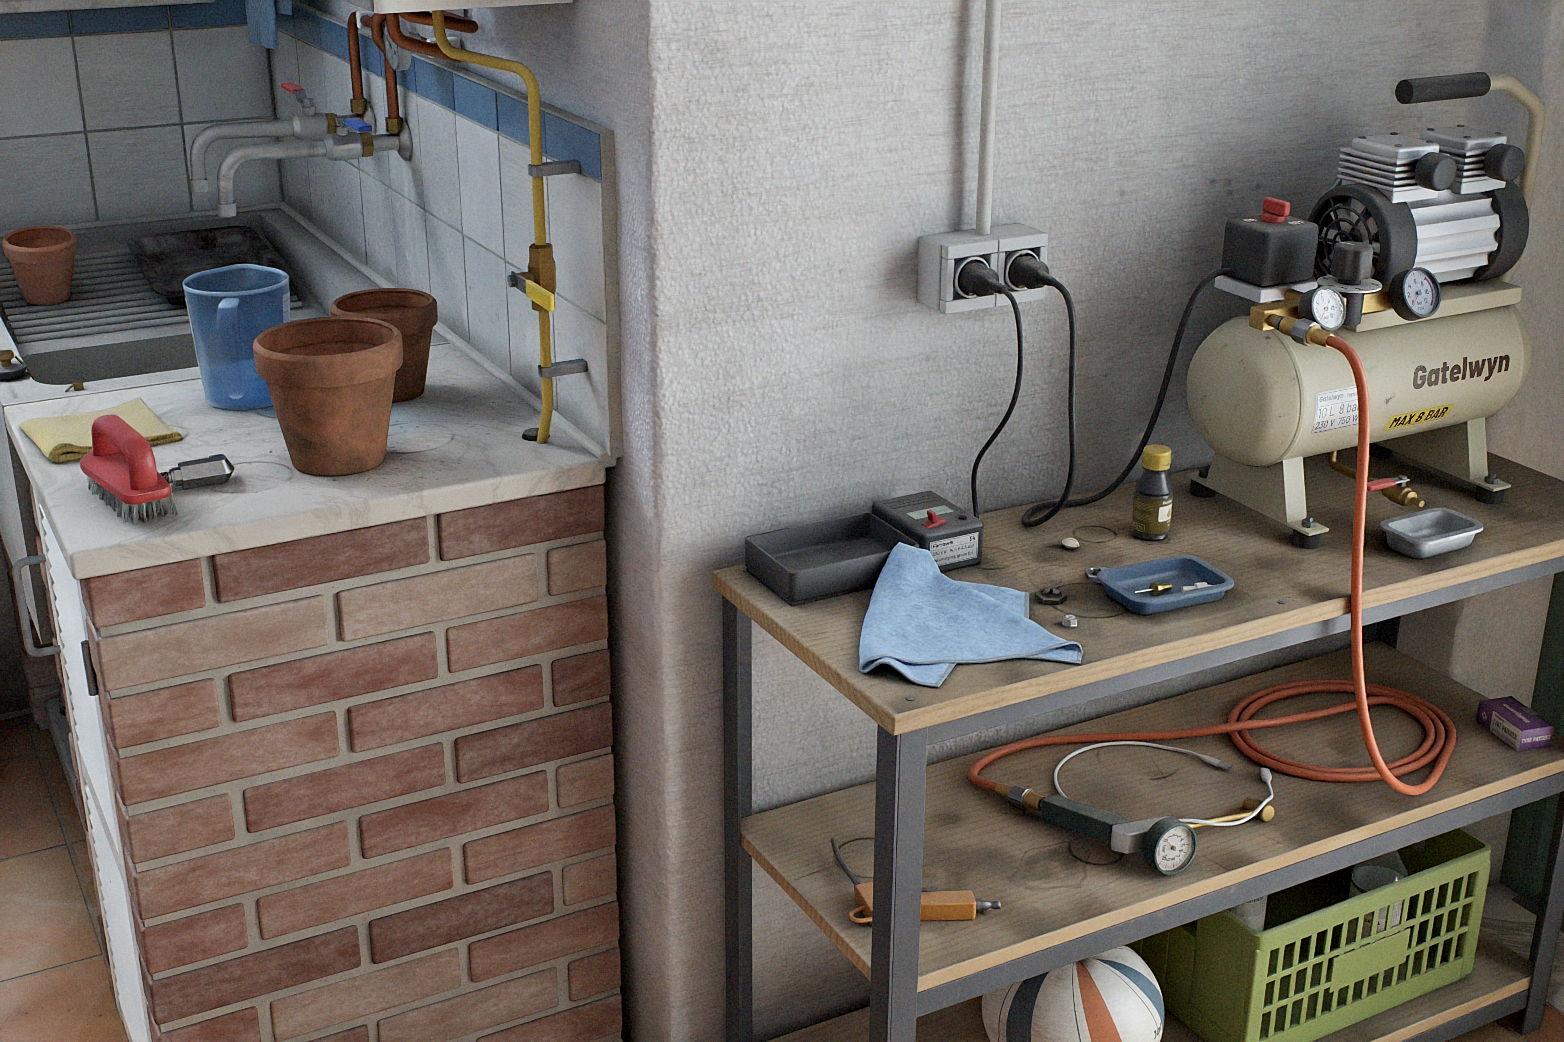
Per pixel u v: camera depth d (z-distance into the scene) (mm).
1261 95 2164
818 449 2034
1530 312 2356
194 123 3033
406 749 2022
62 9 2766
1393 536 2043
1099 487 2252
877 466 2082
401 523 1921
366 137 2422
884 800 1764
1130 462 2142
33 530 2235
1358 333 2052
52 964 2560
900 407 2068
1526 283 2333
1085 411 2198
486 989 2181
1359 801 2169
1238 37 2116
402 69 2267
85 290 2822
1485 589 2074
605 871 2205
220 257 2959
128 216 3031
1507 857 2735
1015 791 2143
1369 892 2223
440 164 2348
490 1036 2207
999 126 2005
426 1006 2150
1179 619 1888
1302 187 2246
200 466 1914
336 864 2024
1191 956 2255
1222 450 2074
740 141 1861
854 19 1876
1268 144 2195
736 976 2178
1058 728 2360
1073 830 2085
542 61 2024
